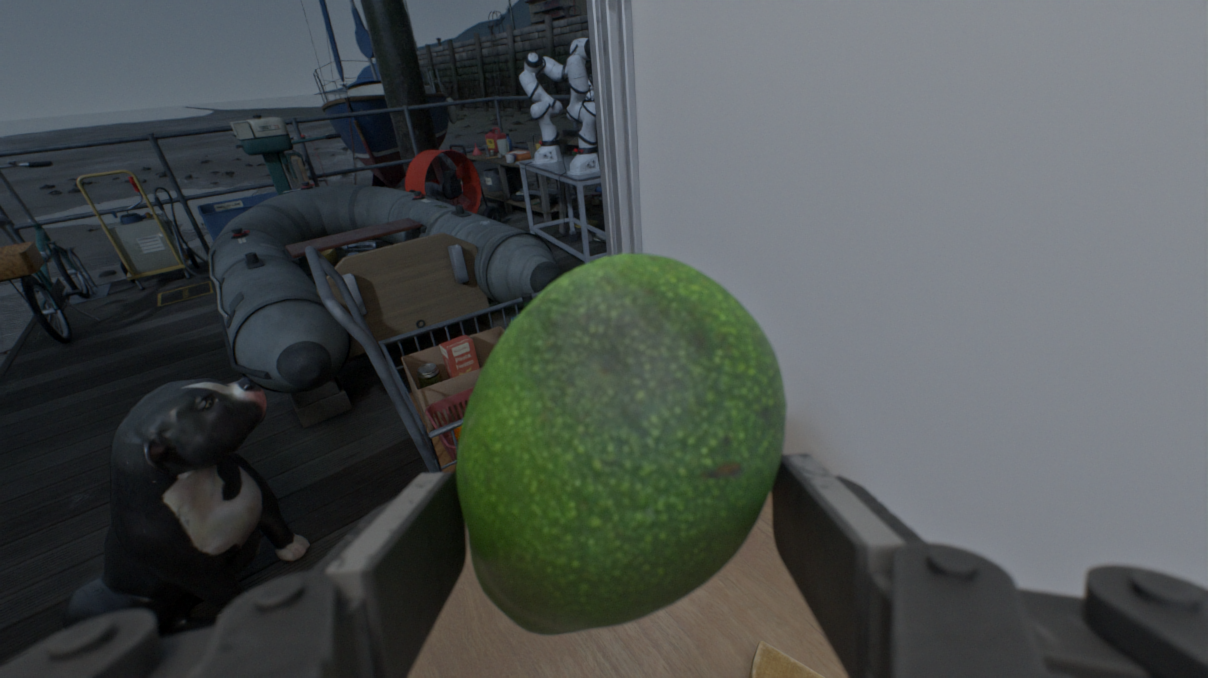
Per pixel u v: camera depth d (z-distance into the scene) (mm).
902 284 356
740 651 370
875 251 362
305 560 1504
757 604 401
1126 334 275
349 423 2105
